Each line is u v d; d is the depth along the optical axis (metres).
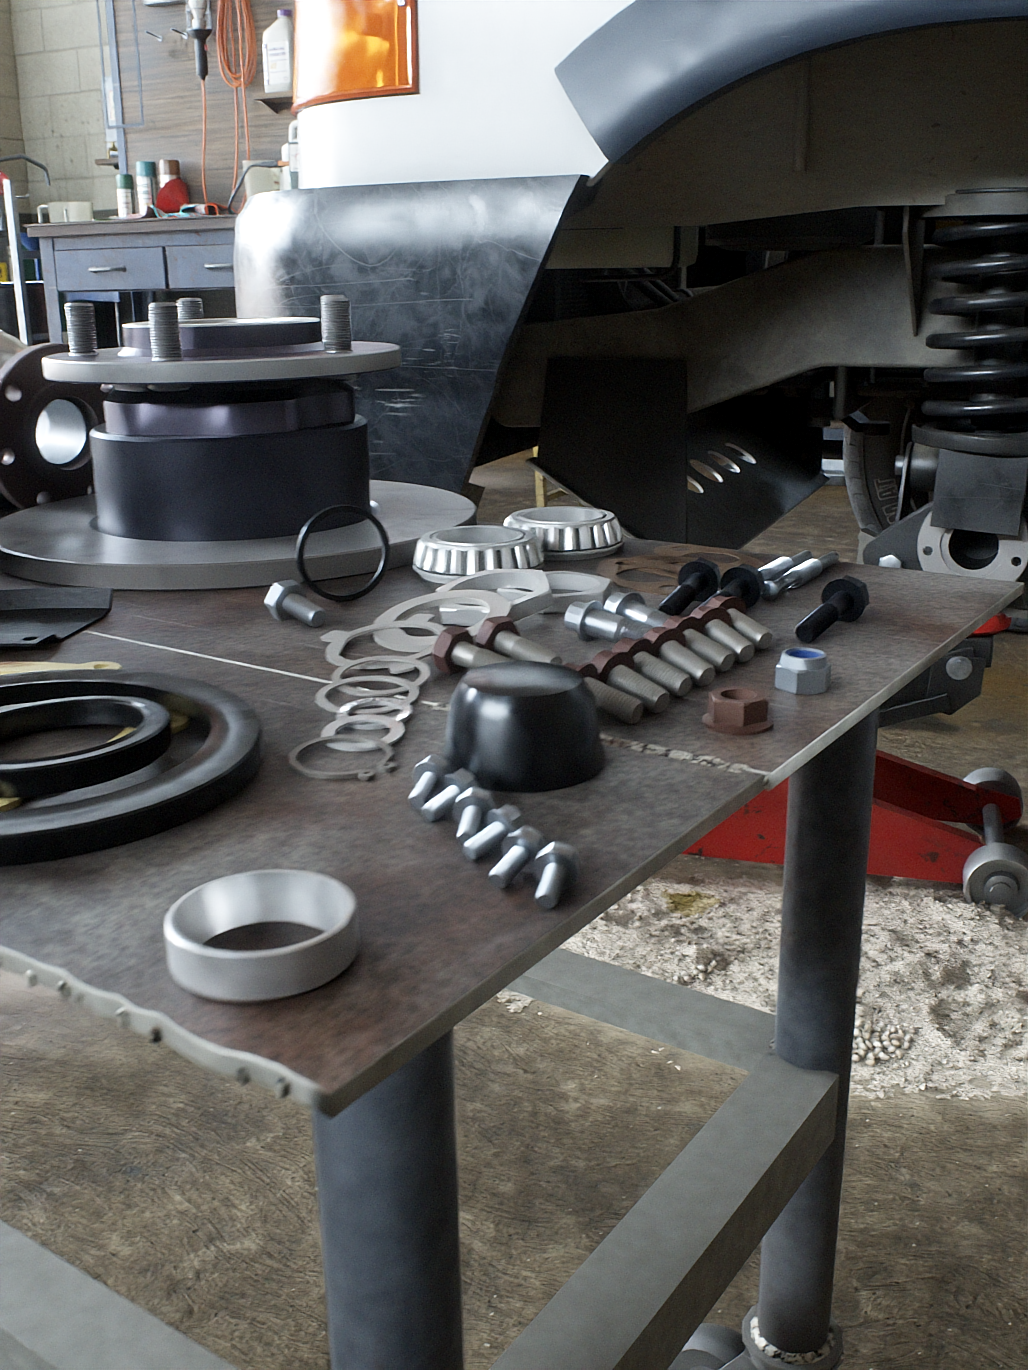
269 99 4.003
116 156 6.090
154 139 4.312
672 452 1.620
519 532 0.711
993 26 1.221
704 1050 0.776
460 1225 1.016
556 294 1.794
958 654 1.482
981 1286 0.942
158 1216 1.029
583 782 0.417
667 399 1.604
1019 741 2.031
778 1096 0.672
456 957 0.311
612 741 0.451
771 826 1.569
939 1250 0.979
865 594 0.595
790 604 0.632
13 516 0.823
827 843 0.653
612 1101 1.167
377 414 1.276
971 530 1.367
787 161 1.330
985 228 1.274
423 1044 0.284
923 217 1.320
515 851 0.350
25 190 6.625
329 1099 0.260
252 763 0.422
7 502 0.932
